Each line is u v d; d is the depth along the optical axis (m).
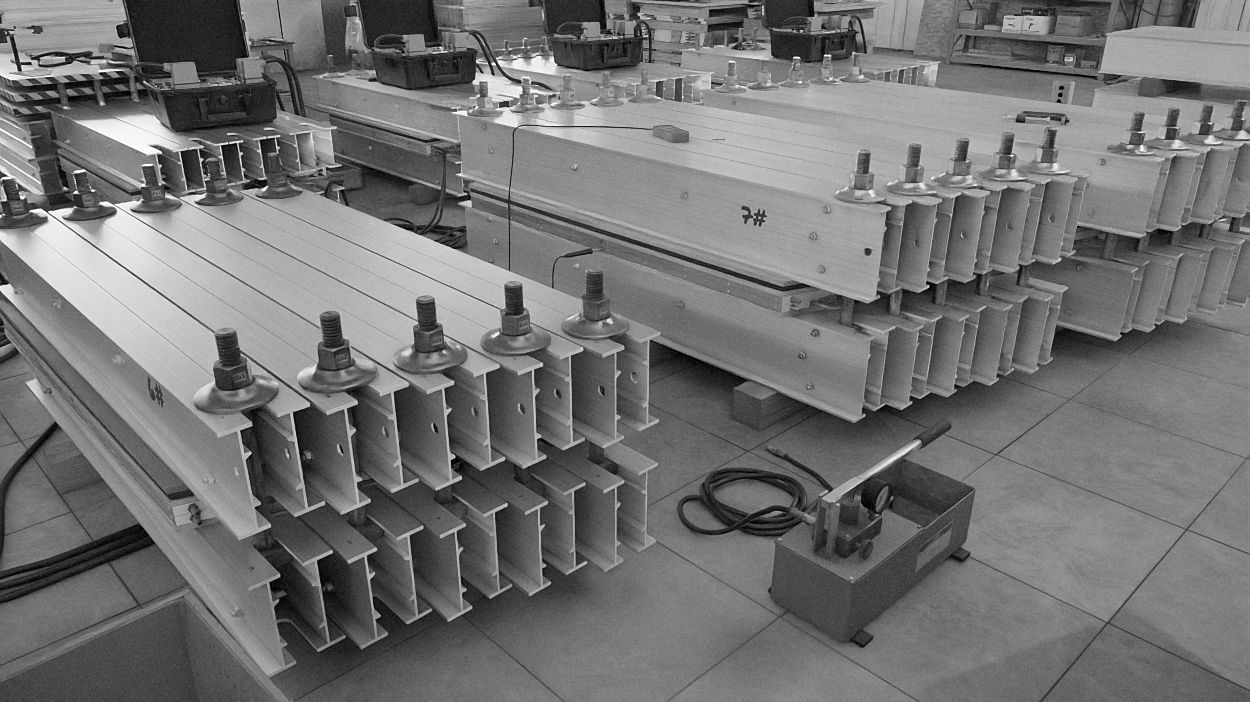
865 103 3.804
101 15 5.925
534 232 3.375
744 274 2.693
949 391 2.759
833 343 2.608
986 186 2.573
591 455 2.025
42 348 2.319
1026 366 2.917
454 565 1.842
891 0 11.387
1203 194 3.123
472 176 3.664
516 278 2.179
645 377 1.910
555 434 1.913
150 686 1.380
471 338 1.858
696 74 5.761
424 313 1.717
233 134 4.083
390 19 5.435
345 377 1.660
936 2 10.902
